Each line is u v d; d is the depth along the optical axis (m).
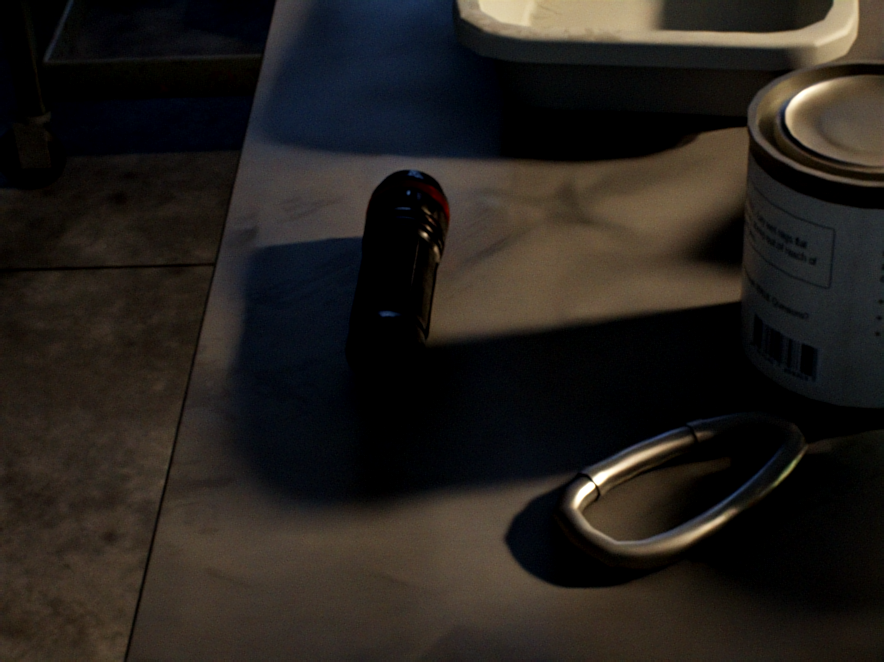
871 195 0.602
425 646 0.580
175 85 2.367
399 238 0.717
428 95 0.872
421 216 0.729
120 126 2.593
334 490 0.643
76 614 1.802
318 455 0.659
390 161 0.824
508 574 0.604
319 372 0.699
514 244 0.764
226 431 0.673
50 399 2.086
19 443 2.025
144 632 0.591
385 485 0.644
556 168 0.812
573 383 0.686
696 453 0.645
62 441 2.024
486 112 0.856
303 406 0.683
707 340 0.703
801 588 0.592
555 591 0.597
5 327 2.207
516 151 0.825
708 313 0.717
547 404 0.676
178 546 0.624
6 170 2.447
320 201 0.799
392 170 0.818
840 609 0.584
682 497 0.631
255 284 0.750
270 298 0.741
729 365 0.690
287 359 0.707
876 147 0.622
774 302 0.648
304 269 0.757
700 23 0.913
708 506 0.626
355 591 0.602
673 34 0.801
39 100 2.379
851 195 0.604
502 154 0.824
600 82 0.830
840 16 0.807
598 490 0.625
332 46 0.918
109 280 2.278
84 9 2.565
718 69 0.814
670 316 0.717
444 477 0.646
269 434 0.670
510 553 0.613
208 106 2.628
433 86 0.879
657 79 0.824
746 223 0.656
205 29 2.515
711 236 0.761
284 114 0.864
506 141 0.833
